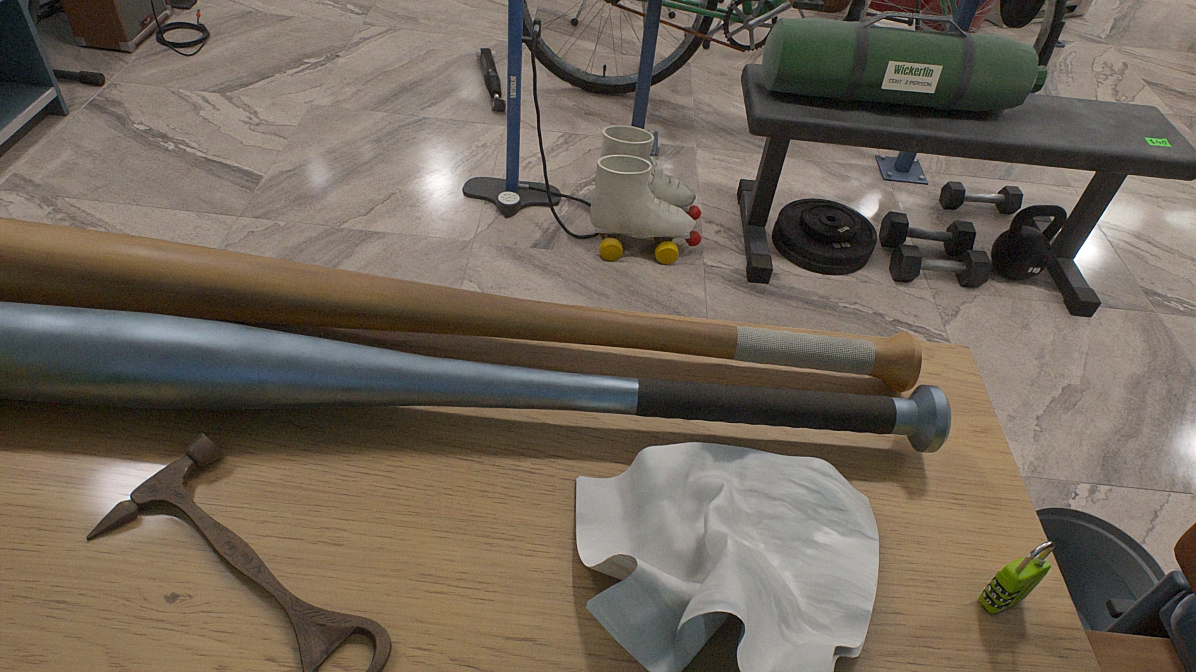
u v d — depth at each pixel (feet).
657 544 1.638
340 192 7.221
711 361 2.111
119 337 1.704
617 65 9.555
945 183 8.314
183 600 1.521
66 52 8.515
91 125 7.597
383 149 7.788
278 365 1.732
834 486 1.765
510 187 7.328
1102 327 6.858
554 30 10.083
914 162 8.500
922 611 1.648
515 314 1.978
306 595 1.549
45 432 1.761
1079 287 6.941
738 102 9.172
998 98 6.107
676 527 1.653
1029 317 6.864
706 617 1.526
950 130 6.120
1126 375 6.450
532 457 1.833
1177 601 1.906
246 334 1.758
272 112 8.072
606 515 1.725
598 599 1.423
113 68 8.378
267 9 9.717
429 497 1.731
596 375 1.842
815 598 1.629
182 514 1.649
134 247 1.926
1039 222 7.639
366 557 1.617
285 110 8.123
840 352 2.014
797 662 1.456
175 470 1.683
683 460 1.753
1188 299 7.256
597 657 1.515
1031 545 1.791
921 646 1.594
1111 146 6.165
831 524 1.729
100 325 1.717
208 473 1.724
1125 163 6.159
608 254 6.816
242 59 8.784
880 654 1.573
